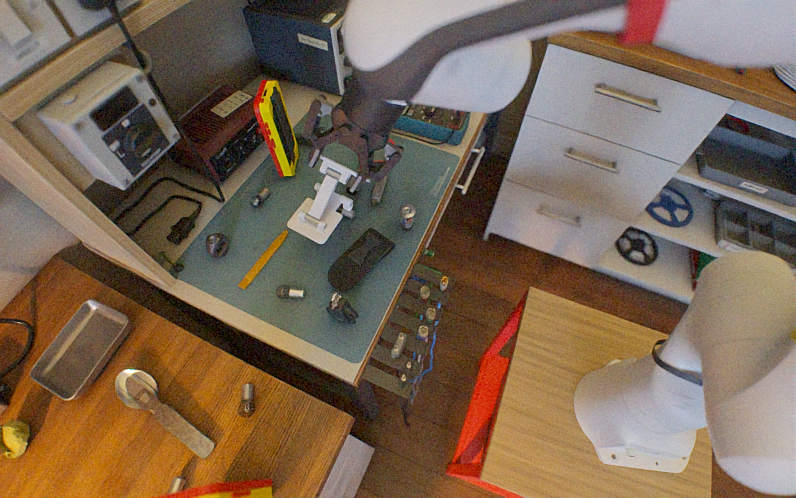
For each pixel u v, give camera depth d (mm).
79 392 462
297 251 630
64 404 476
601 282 1454
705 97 755
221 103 734
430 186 721
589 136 952
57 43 323
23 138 324
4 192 505
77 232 559
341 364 531
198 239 635
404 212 620
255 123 722
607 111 878
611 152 962
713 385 342
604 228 1189
